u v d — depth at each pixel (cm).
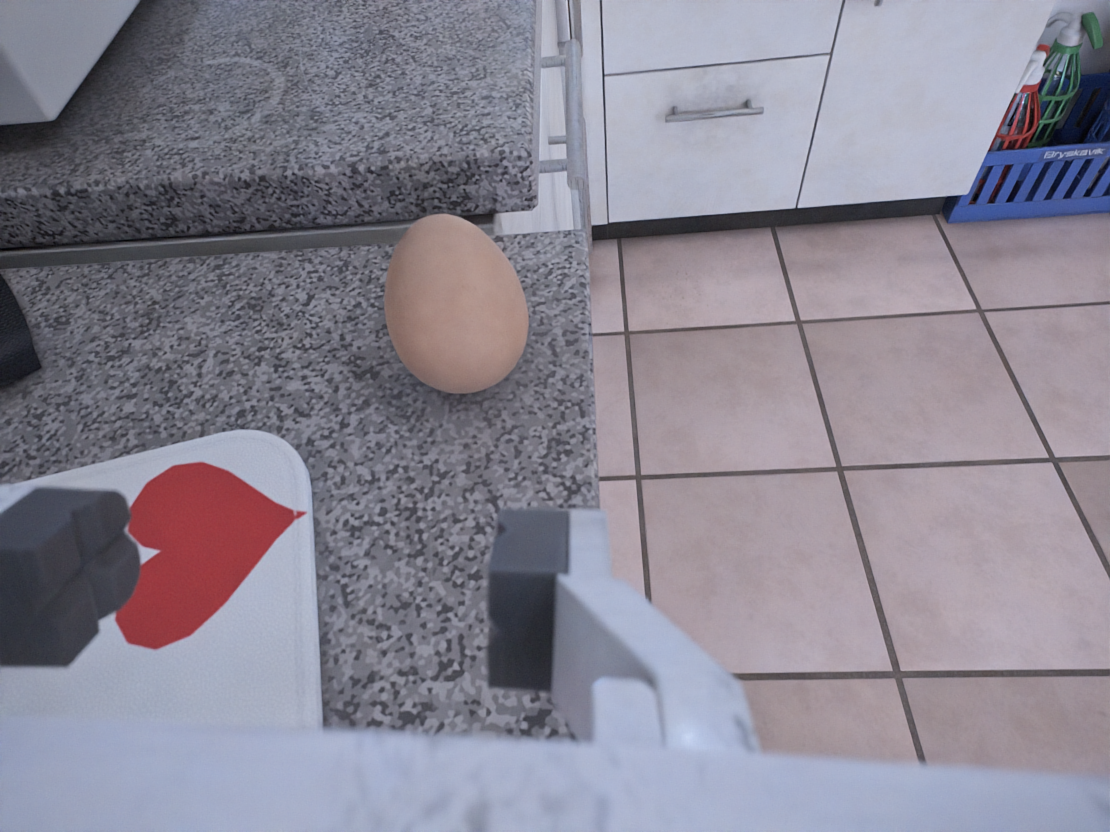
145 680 18.5
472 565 19.9
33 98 28.9
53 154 31.0
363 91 31.7
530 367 24.0
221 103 32.3
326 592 19.9
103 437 24.0
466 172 28.6
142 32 37.2
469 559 20.1
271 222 30.7
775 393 132.0
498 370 21.6
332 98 31.6
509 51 32.5
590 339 24.7
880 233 154.0
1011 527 112.6
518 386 23.6
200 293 27.8
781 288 147.5
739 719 6.2
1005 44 119.6
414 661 18.5
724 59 121.6
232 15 37.4
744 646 105.8
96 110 32.9
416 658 18.6
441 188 29.2
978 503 115.5
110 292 28.4
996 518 113.7
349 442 22.9
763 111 125.0
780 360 136.5
